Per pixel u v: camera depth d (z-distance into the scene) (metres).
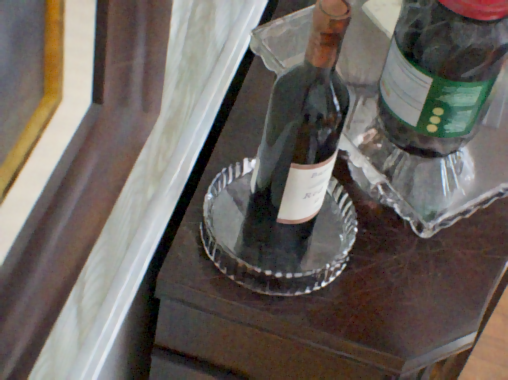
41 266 0.677
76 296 0.989
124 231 1.112
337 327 1.200
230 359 1.331
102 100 0.717
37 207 0.662
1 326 0.642
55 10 0.603
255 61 1.419
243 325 1.217
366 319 1.212
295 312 1.203
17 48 0.578
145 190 1.153
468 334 1.224
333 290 1.228
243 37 1.384
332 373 1.296
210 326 1.294
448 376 1.769
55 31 0.614
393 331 1.209
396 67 1.092
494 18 1.022
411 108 1.101
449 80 1.059
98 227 0.731
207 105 1.301
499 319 2.341
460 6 1.014
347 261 1.255
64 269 0.697
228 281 1.213
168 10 0.728
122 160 0.758
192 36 1.138
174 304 1.281
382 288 1.240
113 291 1.129
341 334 1.196
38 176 0.655
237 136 1.339
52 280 0.686
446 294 1.249
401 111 1.112
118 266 1.140
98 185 0.732
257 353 1.307
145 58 0.742
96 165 0.731
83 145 0.701
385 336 1.203
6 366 0.646
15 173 0.618
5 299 0.644
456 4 1.014
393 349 1.195
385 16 1.282
